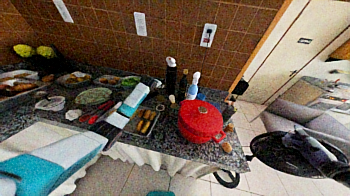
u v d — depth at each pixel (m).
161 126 0.537
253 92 2.364
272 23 0.473
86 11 0.599
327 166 0.258
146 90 0.439
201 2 0.474
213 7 0.478
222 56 0.621
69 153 0.185
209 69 0.697
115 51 0.746
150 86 0.452
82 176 0.923
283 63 1.823
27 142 0.557
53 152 0.171
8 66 0.683
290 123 1.364
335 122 1.183
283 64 1.834
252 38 0.530
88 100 0.582
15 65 0.709
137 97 0.416
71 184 0.846
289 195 1.084
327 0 1.250
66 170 0.167
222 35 0.547
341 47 1.495
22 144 0.541
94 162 1.046
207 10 0.489
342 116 1.765
